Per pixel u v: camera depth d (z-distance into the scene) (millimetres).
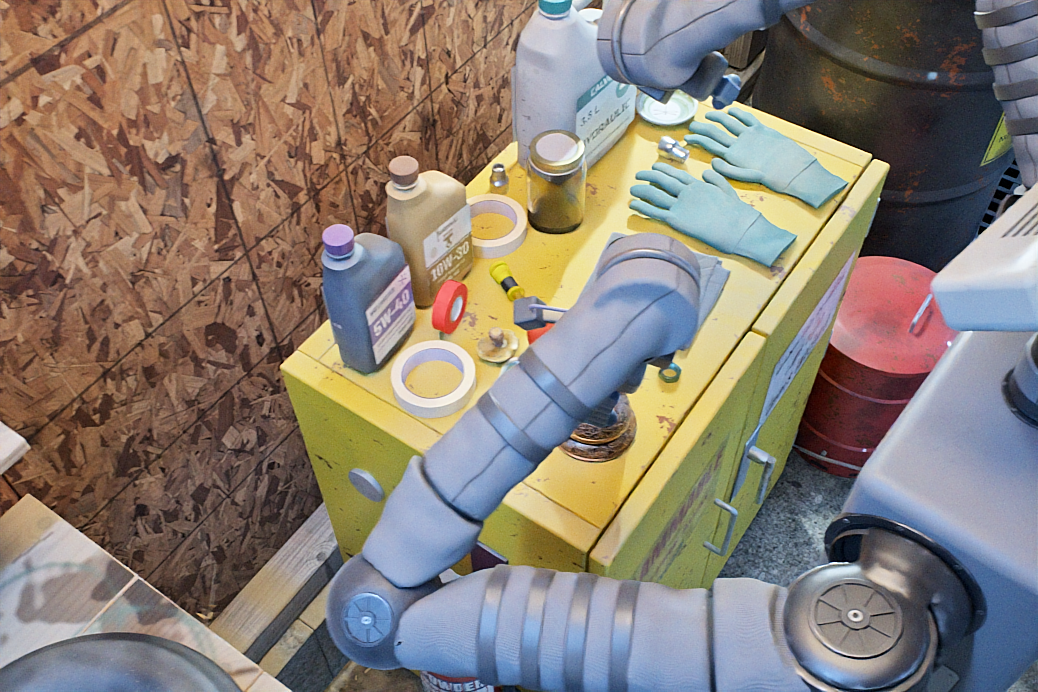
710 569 1950
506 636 794
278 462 1720
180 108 1189
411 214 1259
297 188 1432
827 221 1501
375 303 1235
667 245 807
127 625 1151
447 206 1294
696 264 821
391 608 815
